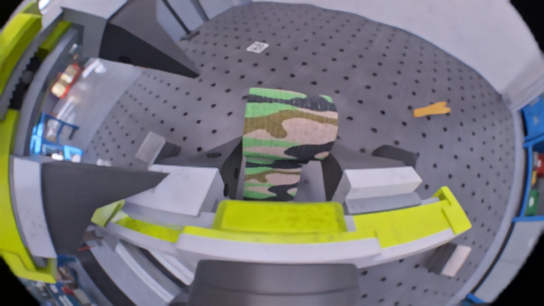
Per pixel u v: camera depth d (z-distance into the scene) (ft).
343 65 1.075
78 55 10.419
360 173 0.215
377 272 0.585
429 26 0.854
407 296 0.424
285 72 1.141
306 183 0.899
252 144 0.298
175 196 0.192
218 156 0.289
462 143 0.696
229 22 1.613
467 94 0.771
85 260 3.202
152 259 0.840
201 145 1.065
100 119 5.419
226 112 1.114
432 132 0.785
